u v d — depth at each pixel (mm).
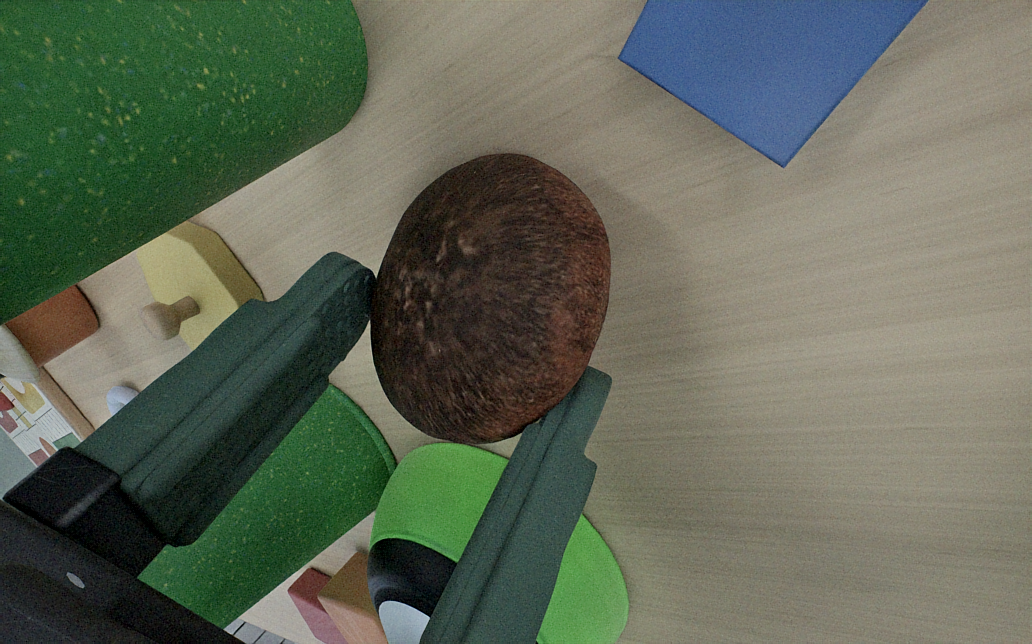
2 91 78
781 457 145
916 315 112
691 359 144
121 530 99
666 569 191
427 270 116
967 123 93
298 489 222
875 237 109
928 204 102
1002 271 101
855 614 157
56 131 84
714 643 197
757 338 132
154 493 95
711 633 195
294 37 124
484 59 133
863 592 152
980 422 115
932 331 111
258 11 116
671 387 152
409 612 191
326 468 231
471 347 109
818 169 108
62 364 474
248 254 232
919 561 139
